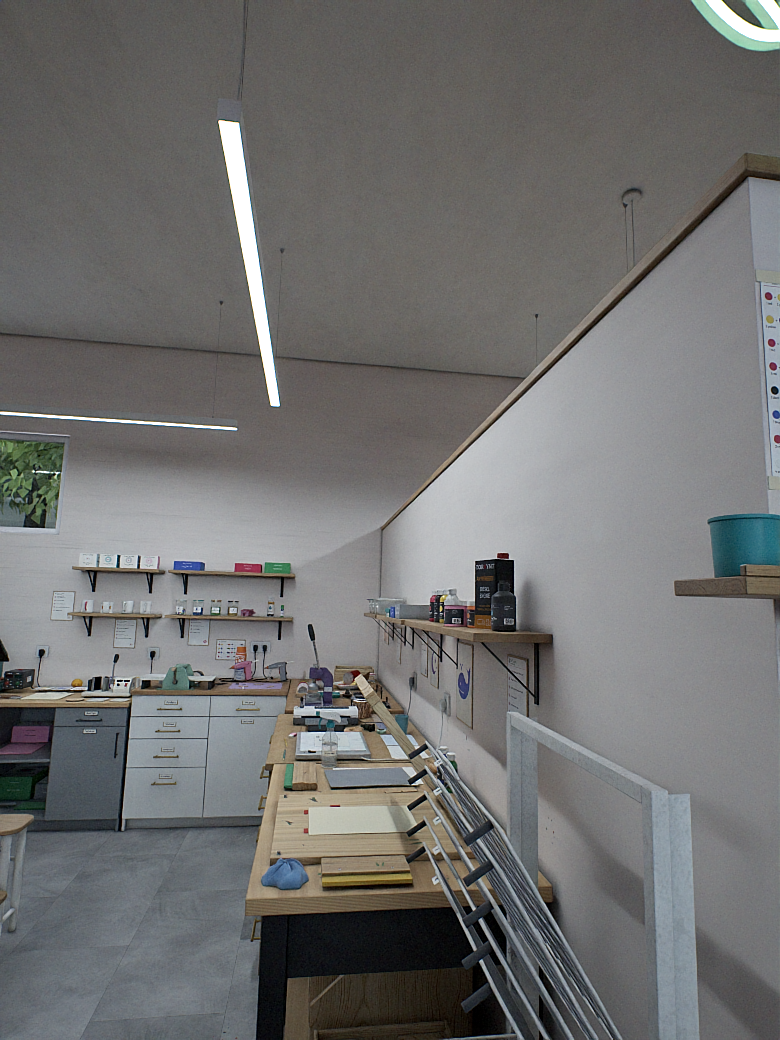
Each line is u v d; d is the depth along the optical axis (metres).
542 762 1.441
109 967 2.348
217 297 4.018
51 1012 2.085
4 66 2.305
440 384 5.147
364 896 1.257
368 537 4.876
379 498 4.933
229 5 2.044
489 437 2.006
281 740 2.628
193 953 2.456
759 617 0.771
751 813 0.769
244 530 4.736
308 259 3.544
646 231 3.196
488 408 5.183
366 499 4.916
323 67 2.271
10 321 4.455
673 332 0.988
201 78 2.334
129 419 3.851
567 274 3.627
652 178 2.805
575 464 1.336
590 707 1.213
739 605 0.808
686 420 0.943
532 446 1.605
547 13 2.042
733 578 0.628
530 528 1.592
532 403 1.620
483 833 0.773
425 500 3.092
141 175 2.878
